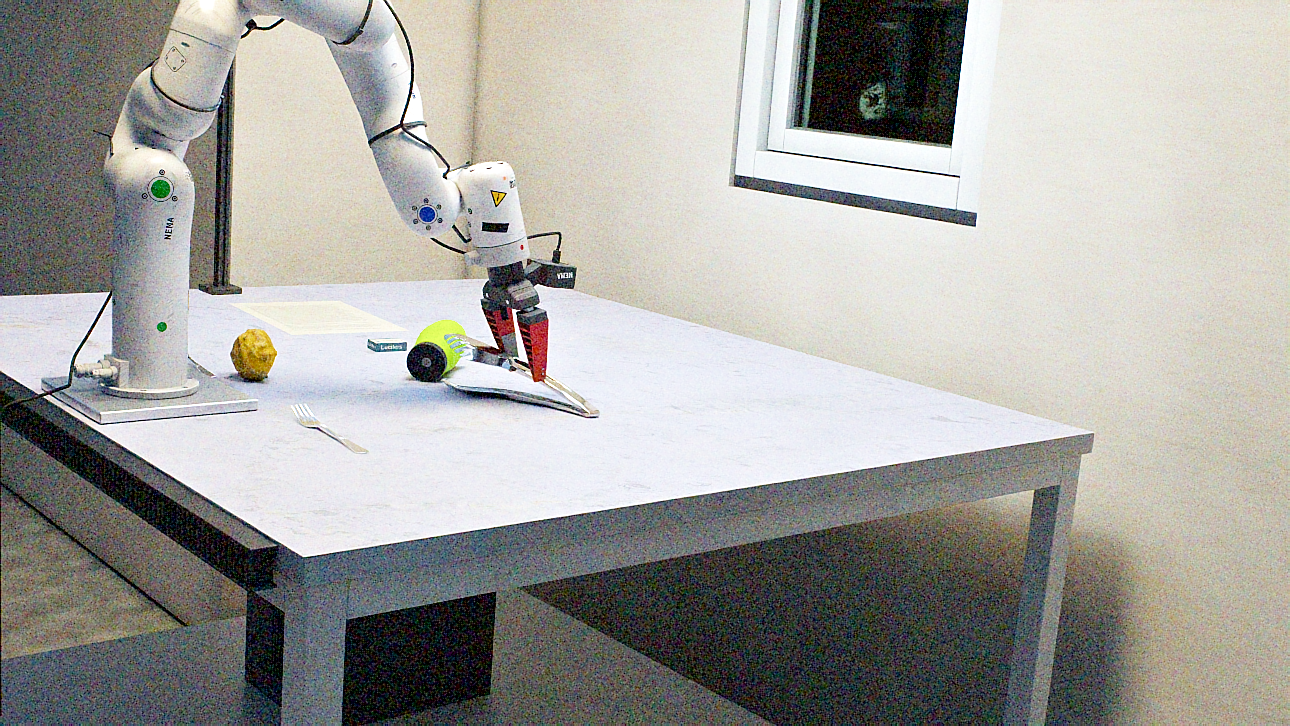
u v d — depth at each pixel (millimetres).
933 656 2706
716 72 3026
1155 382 2338
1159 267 2320
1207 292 2263
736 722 2796
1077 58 2404
